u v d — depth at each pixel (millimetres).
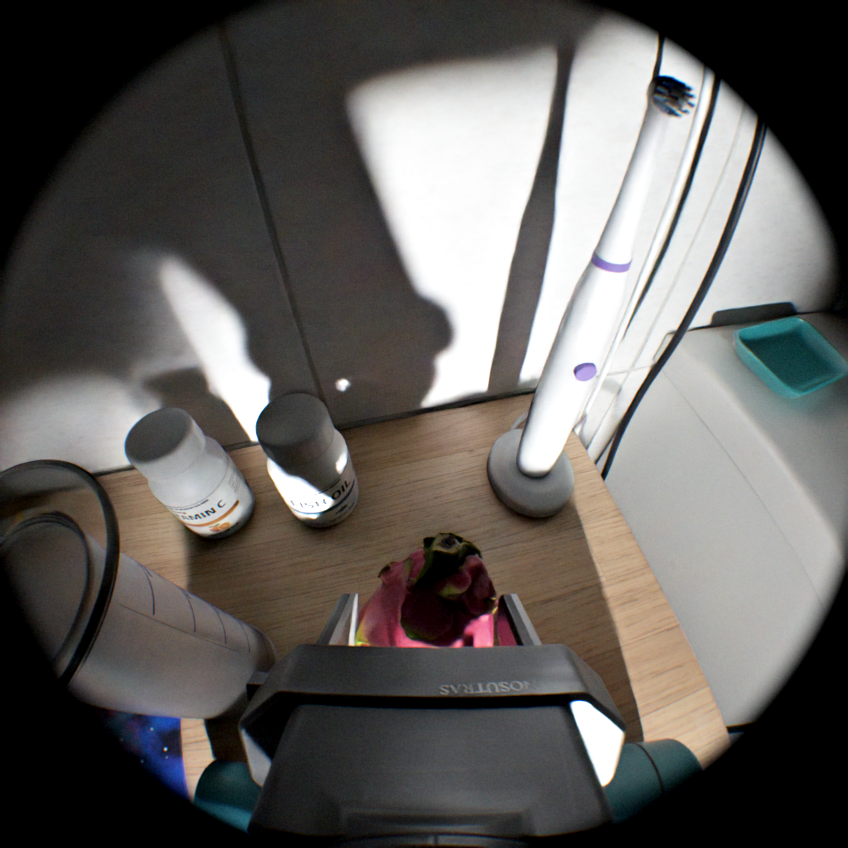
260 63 146
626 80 180
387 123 178
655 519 419
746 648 304
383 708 103
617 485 483
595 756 105
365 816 69
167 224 188
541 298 287
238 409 302
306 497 243
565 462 298
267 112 162
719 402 306
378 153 188
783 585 265
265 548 276
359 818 68
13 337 203
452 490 304
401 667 117
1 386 224
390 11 141
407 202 211
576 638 237
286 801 73
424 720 99
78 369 236
